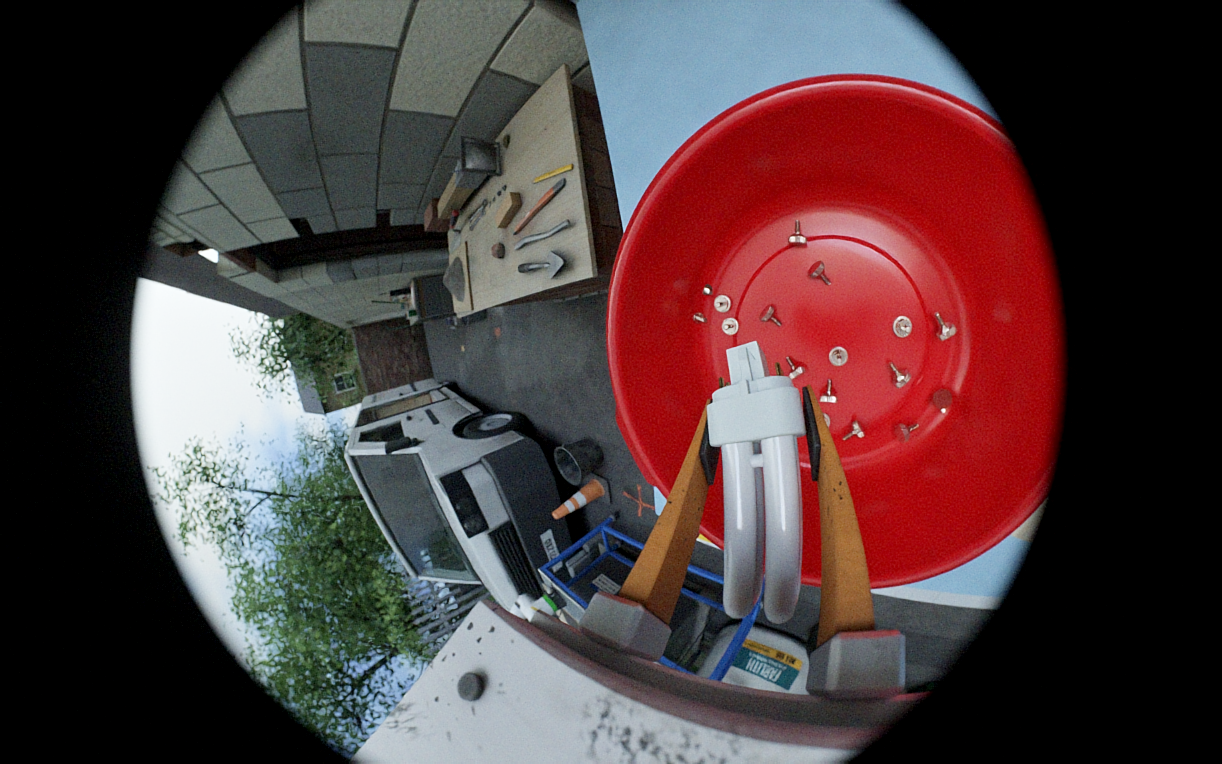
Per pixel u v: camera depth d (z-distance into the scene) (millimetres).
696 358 321
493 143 679
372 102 364
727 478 81
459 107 521
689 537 72
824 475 57
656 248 220
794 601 51
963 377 109
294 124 273
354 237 1469
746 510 73
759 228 237
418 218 1191
